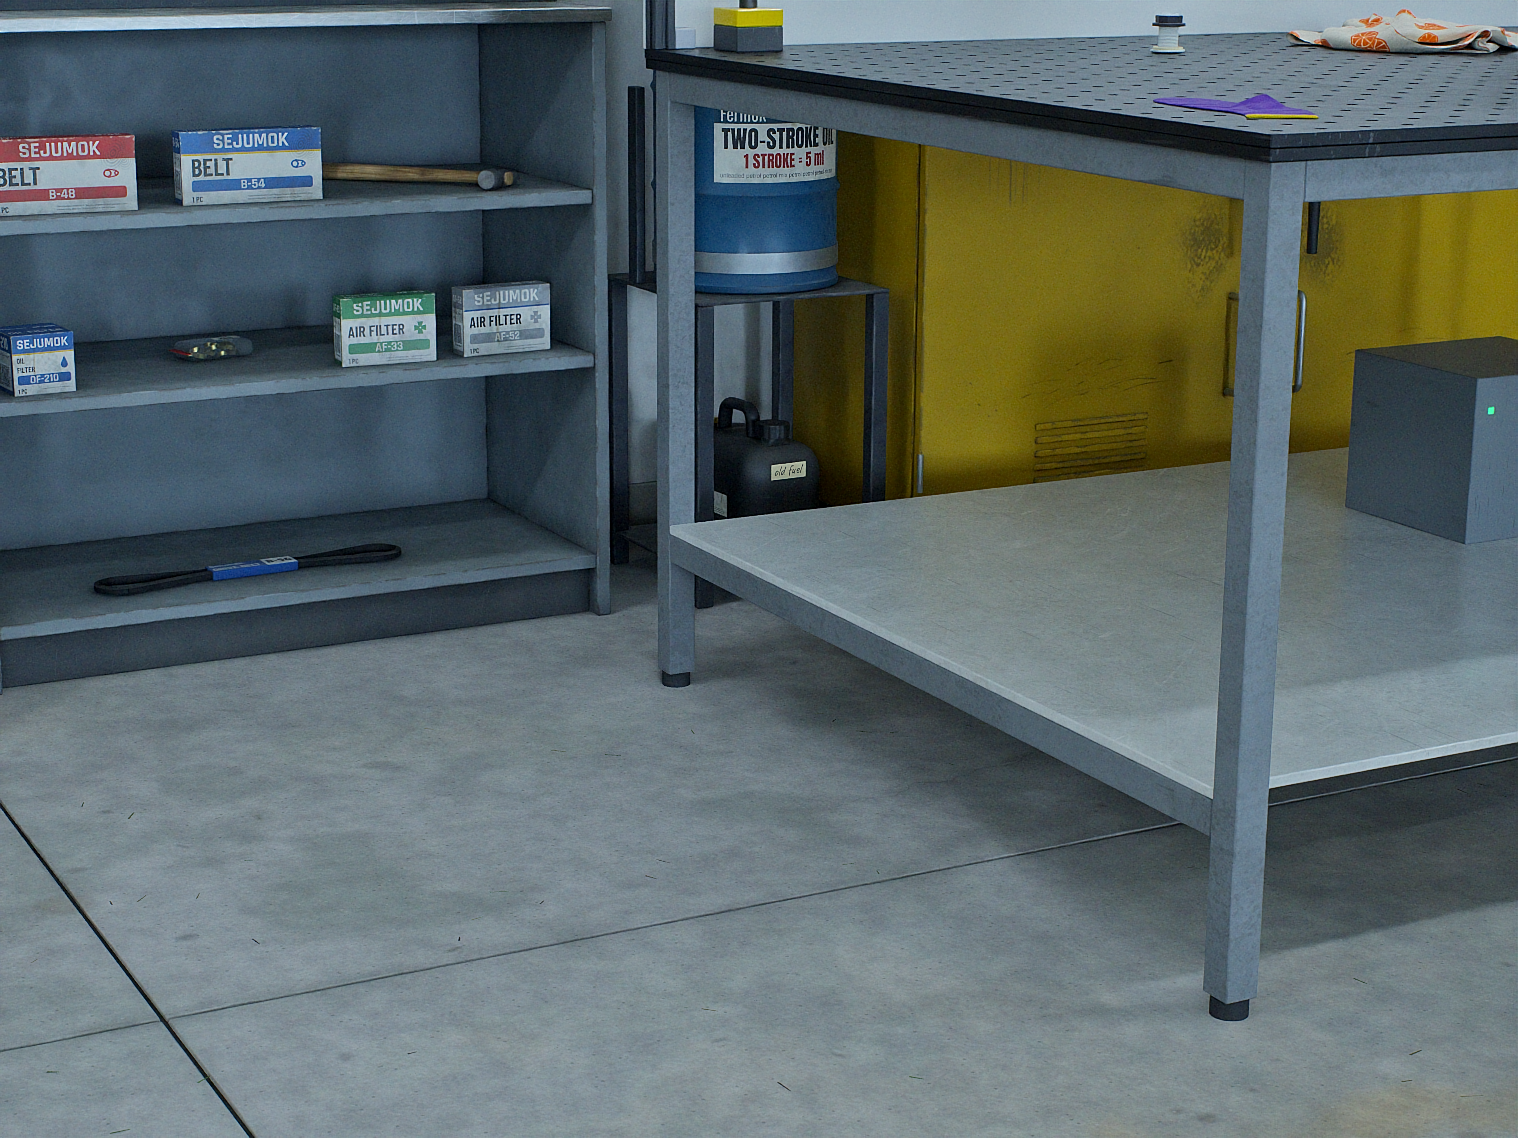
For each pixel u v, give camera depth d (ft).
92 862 9.872
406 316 12.549
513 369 12.692
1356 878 9.799
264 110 13.256
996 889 9.669
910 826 10.304
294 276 13.524
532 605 13.121
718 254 13.158
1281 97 9.100
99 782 10.740
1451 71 10.399
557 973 8.903
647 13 11.369
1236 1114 7.920
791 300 14.320
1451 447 11.587
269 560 12.788
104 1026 8.470
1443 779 10.885
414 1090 8.039
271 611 12.482
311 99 13.357
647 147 14.339
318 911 9.420
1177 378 14.331
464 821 10.326
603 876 9.768
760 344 14.942
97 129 12.889
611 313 13.841
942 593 10.738
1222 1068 8.225
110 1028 8.464
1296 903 9.556
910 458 13.737
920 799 10.607
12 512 13.118
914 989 8.794
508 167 13.549
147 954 9.036
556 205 12.606
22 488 13.114
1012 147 9.059
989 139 9.180
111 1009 8.597
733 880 9.738
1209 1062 8.267
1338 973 8.946
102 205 11.737
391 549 13.125
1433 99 9.060
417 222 13.770
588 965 8.970
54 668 12.051
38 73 12.698
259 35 13.159
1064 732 9.183
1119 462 14.275
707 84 11.019
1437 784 10.824
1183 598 10.688
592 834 10.195
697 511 13.210
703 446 13.135
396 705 11.760
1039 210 13.667
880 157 13.658
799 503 13.592
